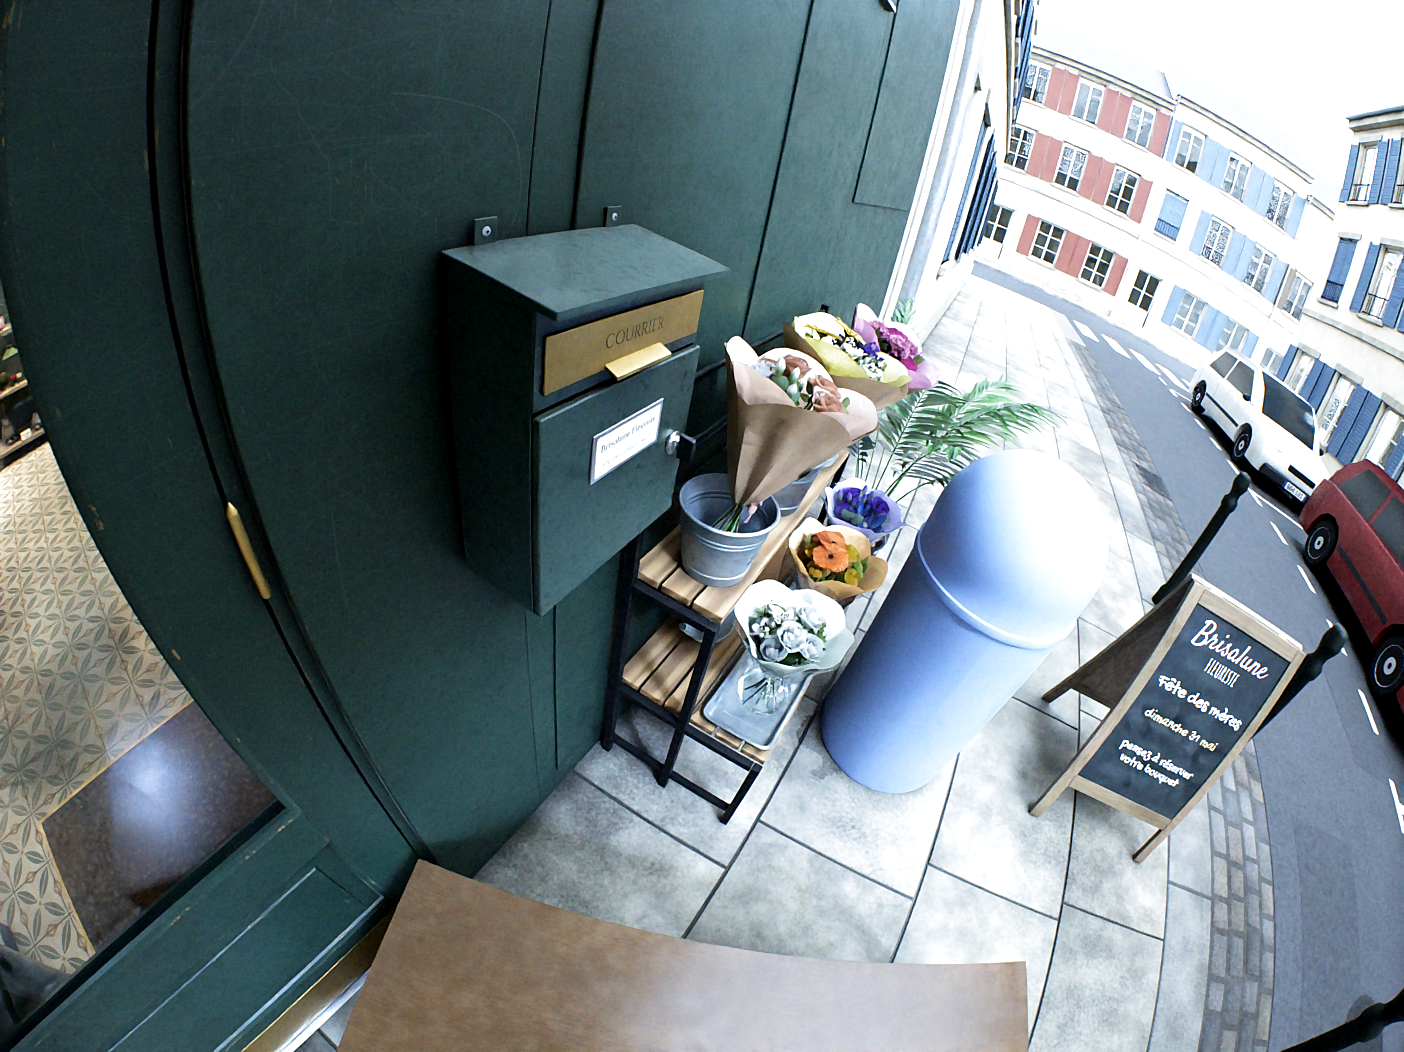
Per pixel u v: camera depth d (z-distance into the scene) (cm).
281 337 34.6
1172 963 94.5
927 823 143.3
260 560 42.4
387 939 68.6
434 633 68.0
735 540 99.0
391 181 35.9
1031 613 101.1
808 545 136.1
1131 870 125.6
